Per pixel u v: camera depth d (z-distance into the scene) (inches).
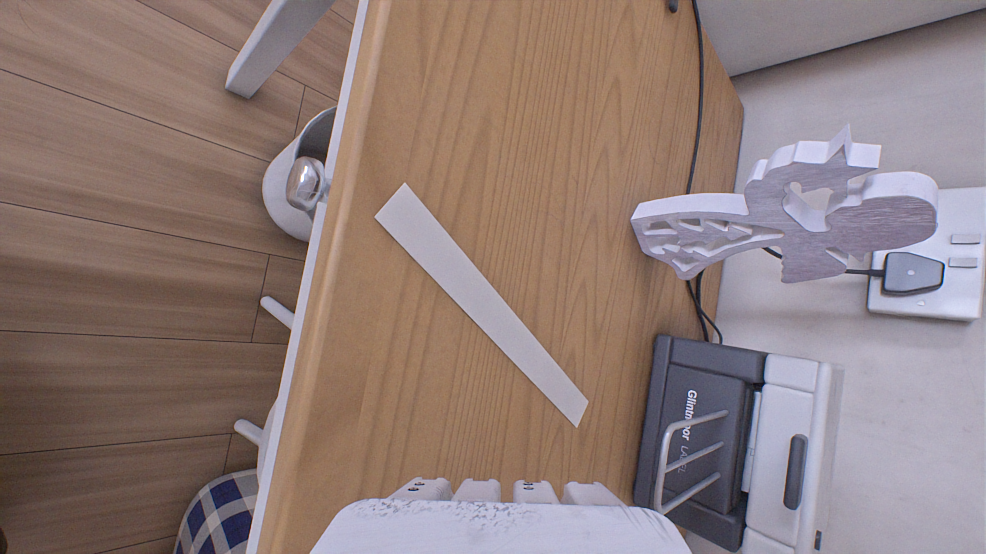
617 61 13.37
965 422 16.64
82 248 24.70
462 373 9.48
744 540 13.71
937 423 17.17
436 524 3.41
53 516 24.72
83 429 25.36
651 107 15.42
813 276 12.48
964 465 16.47
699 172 19.68
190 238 28.46
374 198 7.53
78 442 25.24
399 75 7.70
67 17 23.52
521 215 10.53
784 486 13.15
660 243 15.76
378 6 7.48
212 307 29.72
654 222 15.24
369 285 7.60
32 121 22.89
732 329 23.36
